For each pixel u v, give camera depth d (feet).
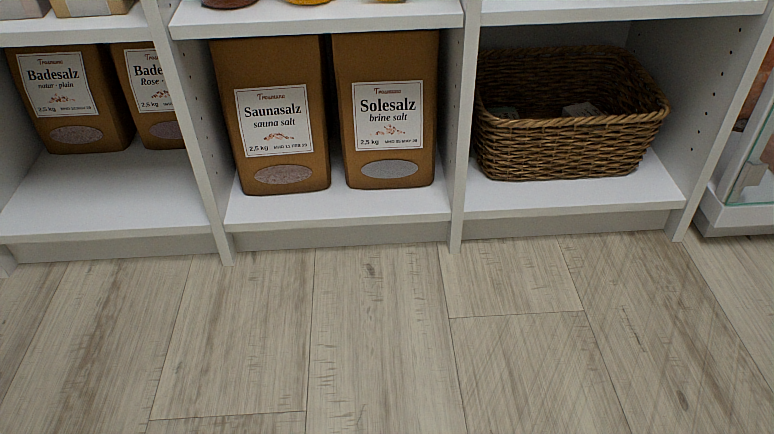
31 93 3.107
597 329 2.744
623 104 3.359
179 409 2.481
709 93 2.736
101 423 2.440
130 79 3.096
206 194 2.759
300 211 2.978
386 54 2.705
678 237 3.139
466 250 3.147
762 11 2.327
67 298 2.953
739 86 2.520
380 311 2.850
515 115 3.380
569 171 3.074
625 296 2.889
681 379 2.539
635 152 3.005
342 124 2.842
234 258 3.111
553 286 2.946
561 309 2.837
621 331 2.733
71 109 3.176
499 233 3.189
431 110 2.808
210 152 2.751
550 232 3.206
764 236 3.180
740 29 2.497
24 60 3.041
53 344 2.744
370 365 2.623
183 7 2.360
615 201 2.986
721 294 2.886
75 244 3.070
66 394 2.545
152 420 2.450
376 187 3.072
